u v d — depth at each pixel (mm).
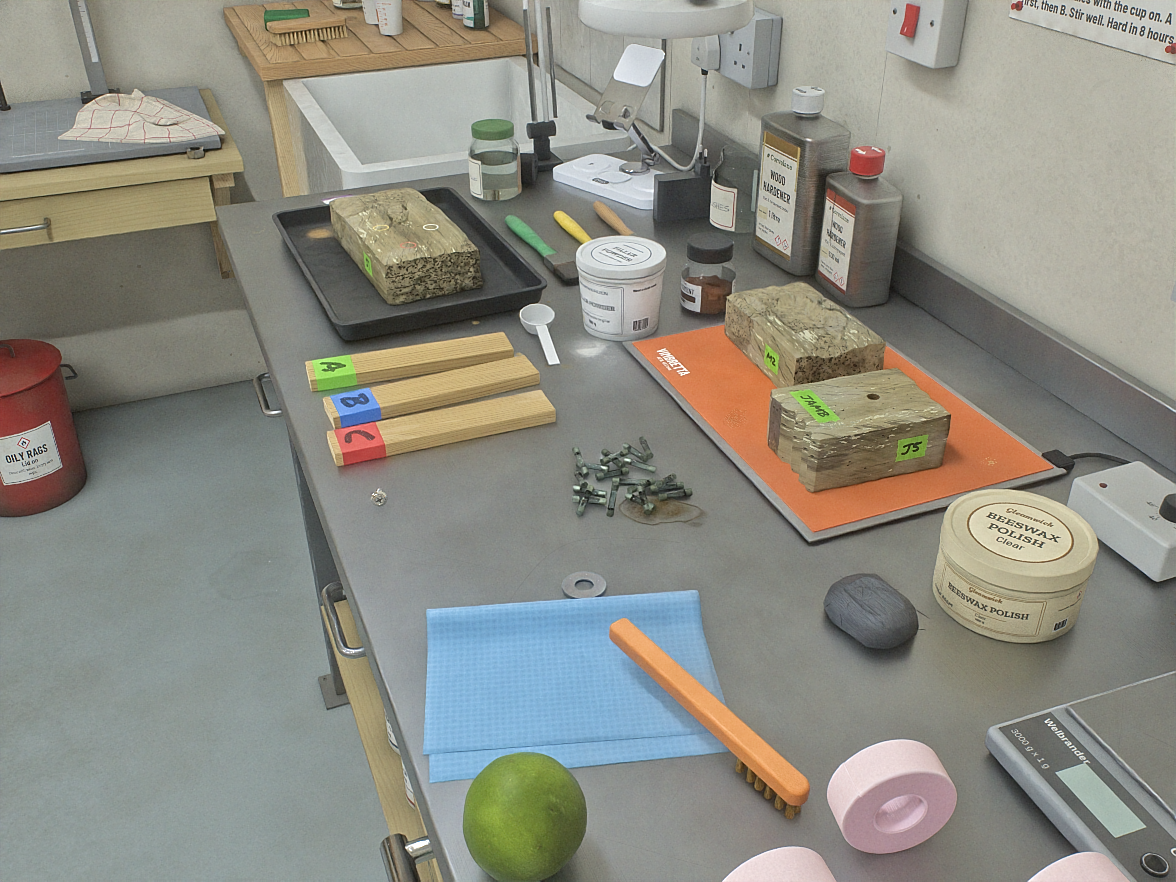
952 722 752
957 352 1193
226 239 1478
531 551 911
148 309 2817
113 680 2064
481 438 1057
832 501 954
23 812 1817
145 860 1737
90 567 2342
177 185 2174
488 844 613
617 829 681
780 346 1092
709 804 696
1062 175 1067
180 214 2203
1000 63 1112
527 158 1625
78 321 2768
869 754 644
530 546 917
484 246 1436
